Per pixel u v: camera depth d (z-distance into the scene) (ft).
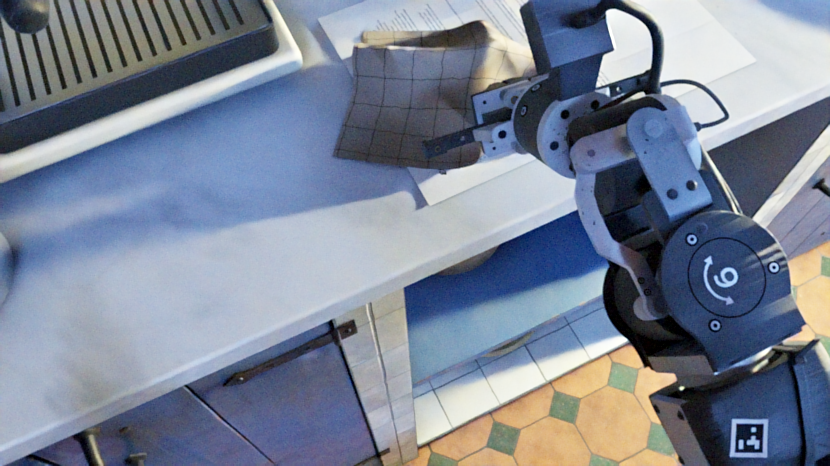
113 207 1.831
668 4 2.125
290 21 2.144
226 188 1.849
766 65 2.000
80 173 1.889
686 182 1.084
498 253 3.249
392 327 2.231
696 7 2.115
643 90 1.279
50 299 1.705
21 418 1.561
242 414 2.279
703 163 1.255
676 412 1.126
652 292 1.105
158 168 1.888
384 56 1.898
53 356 1.632
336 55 2.069
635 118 1.101
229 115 1.970
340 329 2.032
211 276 1.722
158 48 1.806
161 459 2.285
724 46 2.034
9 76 1.775
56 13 1.885
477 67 1.836
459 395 4.197
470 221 1.776
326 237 1.766
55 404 1.575
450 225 1.772
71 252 1.768
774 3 2.121
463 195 1.814
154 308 1.685
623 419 4.417
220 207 1.820
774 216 3.353
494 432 4.405
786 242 4.034
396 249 1.743
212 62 1.834
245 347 1.658
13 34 1.851
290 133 1.932
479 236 1.756
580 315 4.424
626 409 4.448
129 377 1.601
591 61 1.277
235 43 1.816
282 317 1.663
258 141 1.922
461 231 1.762
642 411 4.438
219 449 2.468
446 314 3.108
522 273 3.195
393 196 1.820
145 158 1.906
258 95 2.003
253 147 1.912
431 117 1.908
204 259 1.746
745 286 1.055
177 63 1.784
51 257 1.763
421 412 4.154
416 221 1.781
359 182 1.844
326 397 2.527
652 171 1.085
